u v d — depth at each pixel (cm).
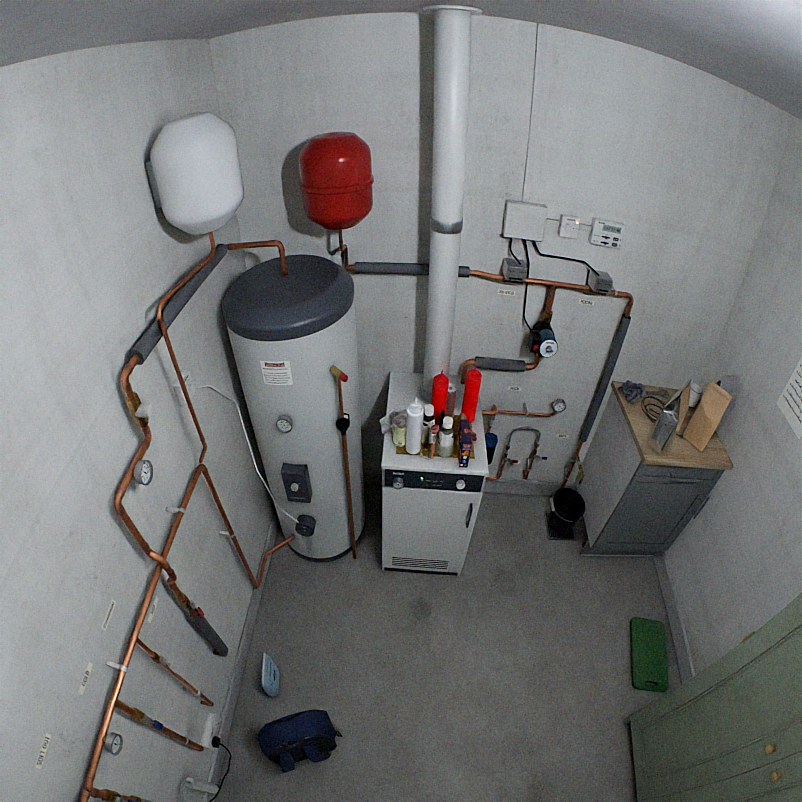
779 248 112.6
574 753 162.4
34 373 73.9
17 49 41.9
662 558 213.4
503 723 178.0
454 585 229.7
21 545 71.5
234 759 174.2
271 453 188.5
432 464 174.3
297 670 203.9
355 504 226.0
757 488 135.8
